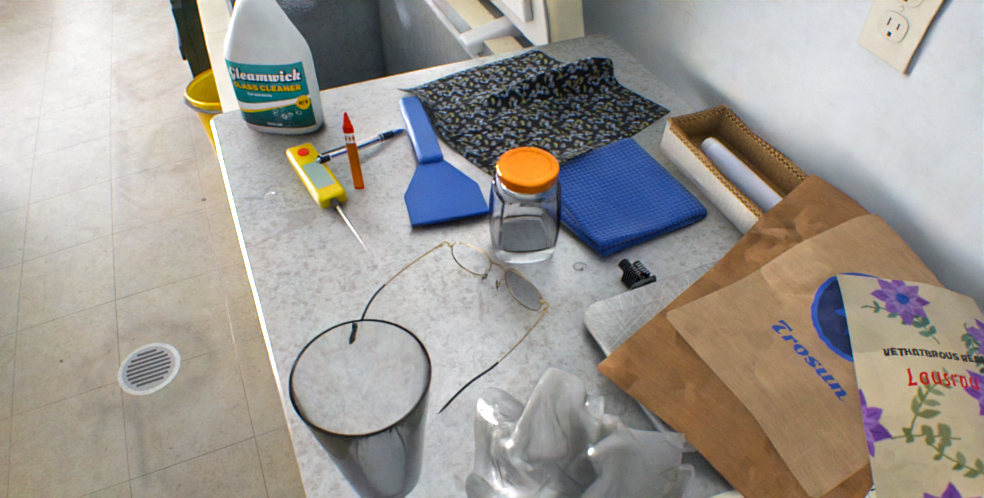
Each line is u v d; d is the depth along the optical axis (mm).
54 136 2305
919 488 486
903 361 529
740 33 829
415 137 764
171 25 2882
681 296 604
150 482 1426
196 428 1520
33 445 1471
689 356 559
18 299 1773
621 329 579
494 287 634
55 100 2473
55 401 1554
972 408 496
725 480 504
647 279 617
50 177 2141
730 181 686
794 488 494
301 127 783
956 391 506
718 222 703
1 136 2310
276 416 1546
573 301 623
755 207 659
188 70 2599
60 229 1967
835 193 673
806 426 520
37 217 2005
